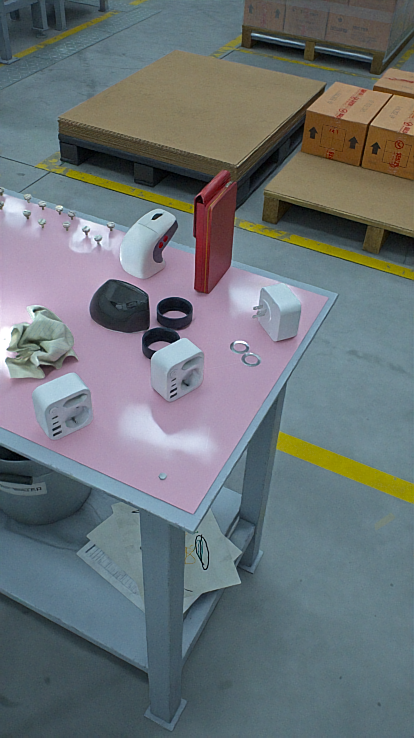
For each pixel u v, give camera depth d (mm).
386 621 1614
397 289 2610
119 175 3192
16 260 1231
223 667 1518
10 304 1136
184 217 2936
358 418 2100
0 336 1075
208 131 3086
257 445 1387
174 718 1429
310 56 4444
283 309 1044
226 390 1007
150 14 5072
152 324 1113
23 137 3451
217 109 3275
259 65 4363
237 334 1103
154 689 1328
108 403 978
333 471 1942
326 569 1710
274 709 1456
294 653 1548
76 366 1032
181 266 1238
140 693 1469
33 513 1470
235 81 3556
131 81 3498
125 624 1351
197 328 1110
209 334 1100
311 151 3101
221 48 4575
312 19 4308
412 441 2039
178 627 1168
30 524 1512
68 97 3854
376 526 1811
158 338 1078
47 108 3730
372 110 3018
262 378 1029
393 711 1462
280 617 1611
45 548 1469
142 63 4304
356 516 1832
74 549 1470
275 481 1908
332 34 4312
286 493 1879
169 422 955
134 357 1052
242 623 1596
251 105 3328
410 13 4561
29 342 1048
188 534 1506
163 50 4500
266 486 1491
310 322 1133
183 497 862
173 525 839
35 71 4124
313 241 2836
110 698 1459
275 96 3427
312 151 3099
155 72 3606
